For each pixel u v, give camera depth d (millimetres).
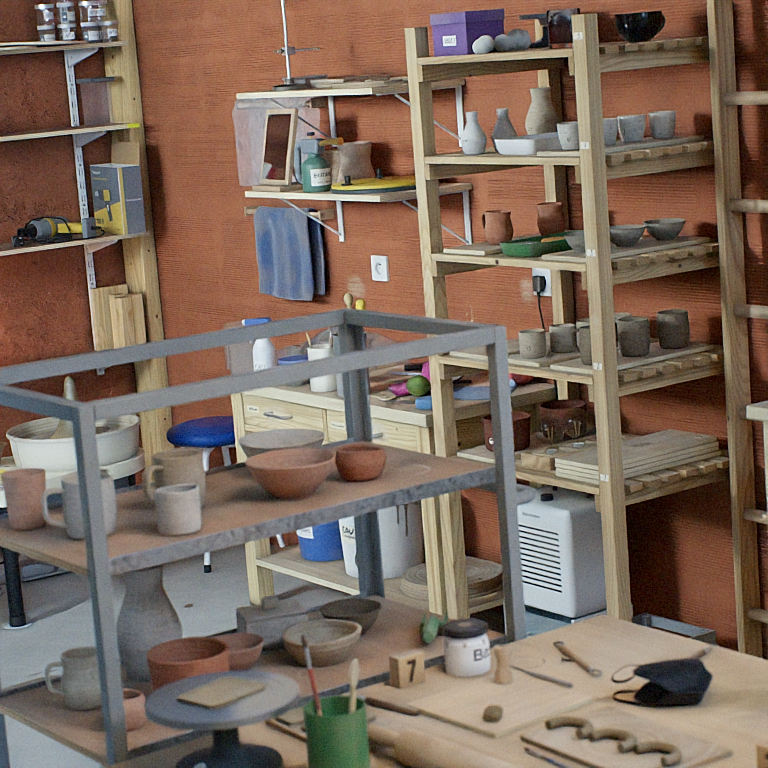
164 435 7741
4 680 5957
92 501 2932
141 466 6793
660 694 3041
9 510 3236
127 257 7706
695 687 2969
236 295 7225
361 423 3740
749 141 5089
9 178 7431
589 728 2865
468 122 5281
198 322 7476
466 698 3073
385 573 6125
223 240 7237
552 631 3404
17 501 3221
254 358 6263
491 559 6251
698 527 5471
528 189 5819
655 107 5342
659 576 5631
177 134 7380
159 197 7563
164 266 7617
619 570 5014
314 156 6143
